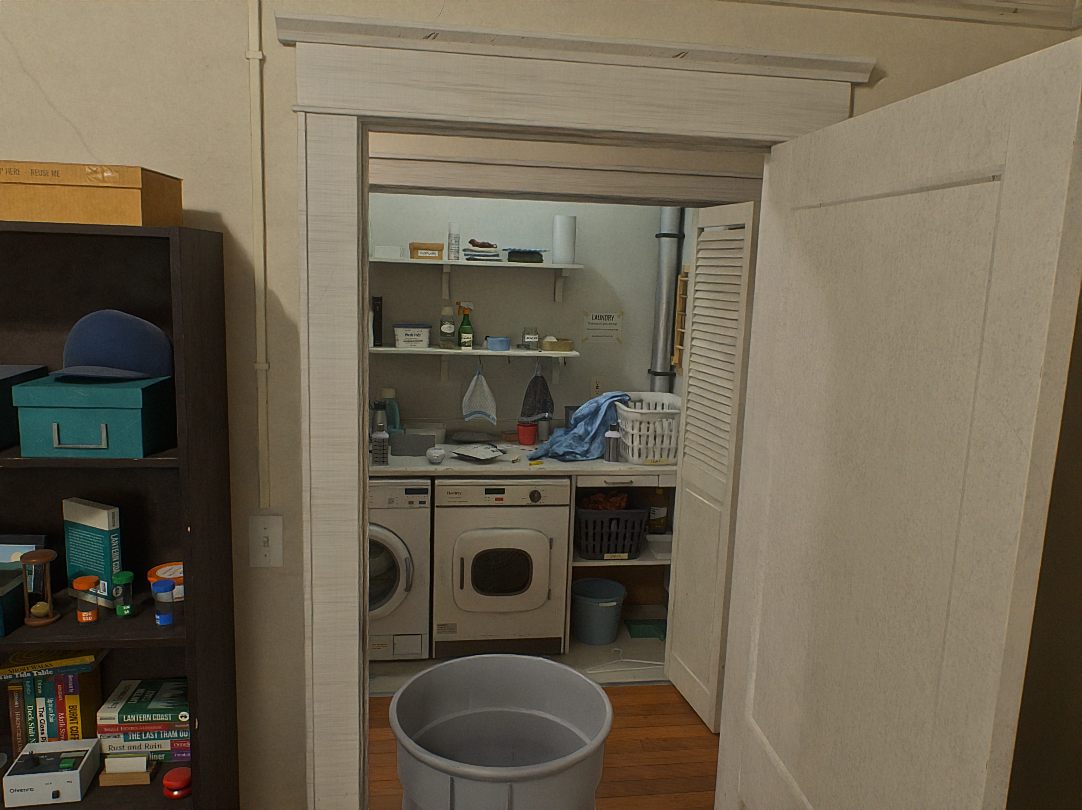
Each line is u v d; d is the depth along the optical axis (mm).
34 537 1553
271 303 1676
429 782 1847
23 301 1565
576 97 1674
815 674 1542
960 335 1122
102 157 1584
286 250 1662
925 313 1205
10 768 1487
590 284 4237
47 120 1559
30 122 1556
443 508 3605
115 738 1601
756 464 1820
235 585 1764
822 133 1523
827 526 1503
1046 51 953
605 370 4327
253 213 1629
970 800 1069
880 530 1320
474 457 3664
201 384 1451
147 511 1666
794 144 1646
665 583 4417
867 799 1347
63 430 1350
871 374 1356
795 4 1719
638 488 4318
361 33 1581
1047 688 1878
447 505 3599
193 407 1400
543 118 1671
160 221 1409
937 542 1167
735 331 3027
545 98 1665
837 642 1458
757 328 1827
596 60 1661
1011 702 1026
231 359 1683
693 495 3366
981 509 1056
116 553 1533
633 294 4279
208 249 1490
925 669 1192
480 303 4171
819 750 1521
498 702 2309
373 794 2787
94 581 1452
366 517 1819
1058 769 1844
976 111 1079
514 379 4264
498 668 2295
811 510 1569
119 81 1566
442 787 1827
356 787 1865
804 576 1595
